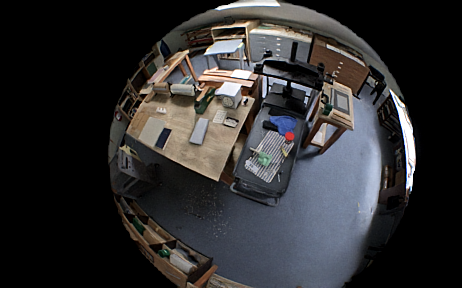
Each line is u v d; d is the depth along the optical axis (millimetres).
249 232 1700
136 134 1252
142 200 1803
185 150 1154
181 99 1376
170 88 1334
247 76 1458
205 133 1206
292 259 1544
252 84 1428
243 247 1625
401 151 1724
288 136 1138
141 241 811
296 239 1649
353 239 1567
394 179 1795
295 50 986
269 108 1354
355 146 2090
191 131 1219
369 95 2564
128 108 2004
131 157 1329
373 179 1878
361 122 2263
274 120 1282
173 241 1424
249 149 1210
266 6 1242
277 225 1727
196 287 719
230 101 1220
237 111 1277
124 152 1123
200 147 1160
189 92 1260
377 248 1152
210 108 1302
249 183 1443
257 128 1278
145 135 1234
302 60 2345
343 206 1770
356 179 1898
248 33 2108
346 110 1280
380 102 2515
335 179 1914
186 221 1733
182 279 718
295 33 2003
